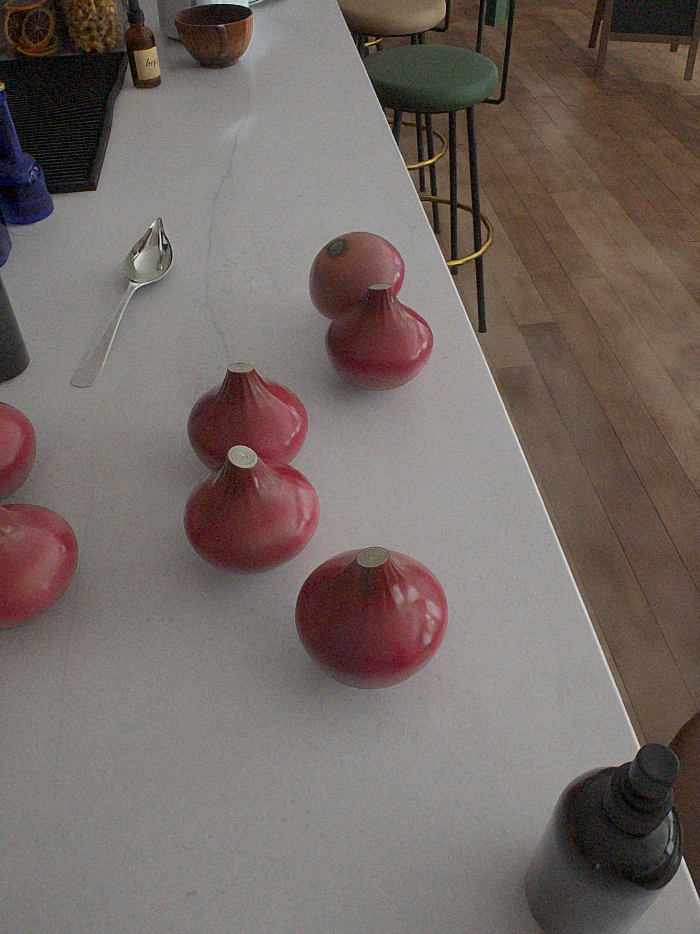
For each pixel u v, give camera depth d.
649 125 3.662
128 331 0.670
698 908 0.348
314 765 0.399
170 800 0.387
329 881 0.359
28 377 0.628
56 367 0.636
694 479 2.022
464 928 0.344
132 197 0.848
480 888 0.356
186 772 0.397
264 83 1.091
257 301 0.700
